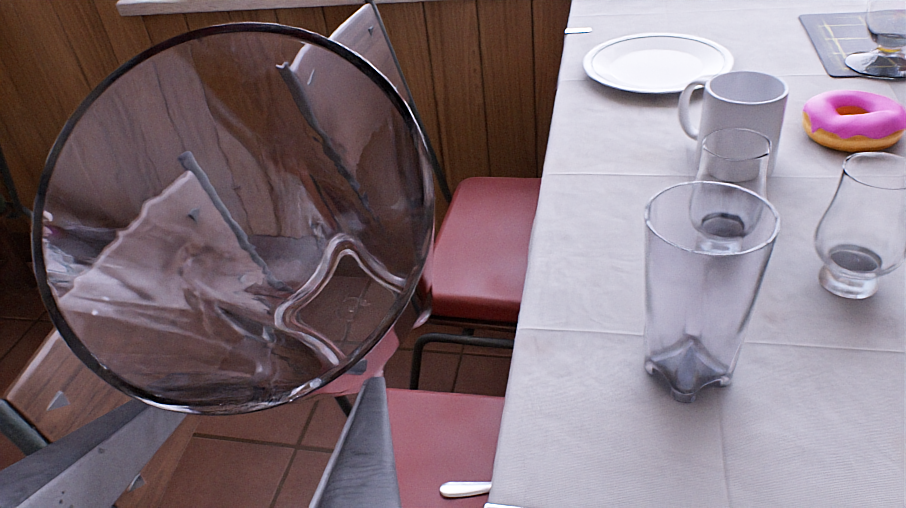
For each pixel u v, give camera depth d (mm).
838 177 721
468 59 1423
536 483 481
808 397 510
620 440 501
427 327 1695
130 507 612
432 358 1611
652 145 815
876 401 500
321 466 1411
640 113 879
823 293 592
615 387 539
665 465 480
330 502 107
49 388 562
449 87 1472
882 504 440
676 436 498
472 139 1539
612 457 490
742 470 470
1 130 1831
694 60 966
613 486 472
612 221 708
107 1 1521
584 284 638
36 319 1907
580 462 490
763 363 540
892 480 452
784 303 588
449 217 1255
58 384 571
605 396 533
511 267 1122
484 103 1483
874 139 730
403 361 1615
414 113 1284
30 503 111
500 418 886
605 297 621
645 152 805
